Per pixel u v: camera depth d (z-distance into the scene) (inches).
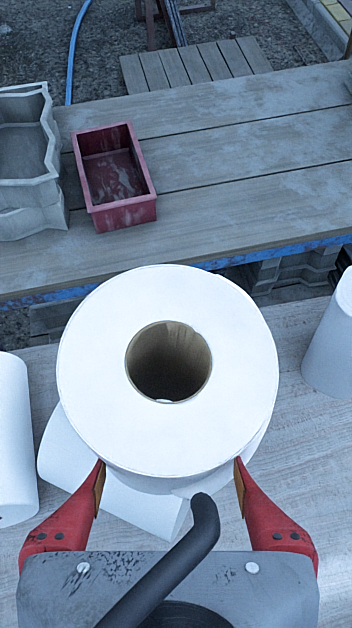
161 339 12.33
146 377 15.03
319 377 29.41
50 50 113.88
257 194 33.76
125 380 10.62
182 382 15.44
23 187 28.73
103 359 10.80
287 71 41.85
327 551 25.71
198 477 11.23
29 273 30.72
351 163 35.10
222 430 10.25
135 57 101.76
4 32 119.14
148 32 104.46
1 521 25.54
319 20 111.39
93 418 10.23
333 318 24.51
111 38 115.72
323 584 24.89
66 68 109.36
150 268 11.86
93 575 7.39
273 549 8.29
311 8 114.12
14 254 31.65
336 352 26.20
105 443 10.02
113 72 107.67
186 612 6.08
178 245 31.49
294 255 45.18
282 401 30.45
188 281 11.76
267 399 10.59
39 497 27.86
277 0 122.52
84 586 7.17
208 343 11.09
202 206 33.34
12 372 27.44
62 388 10.47
